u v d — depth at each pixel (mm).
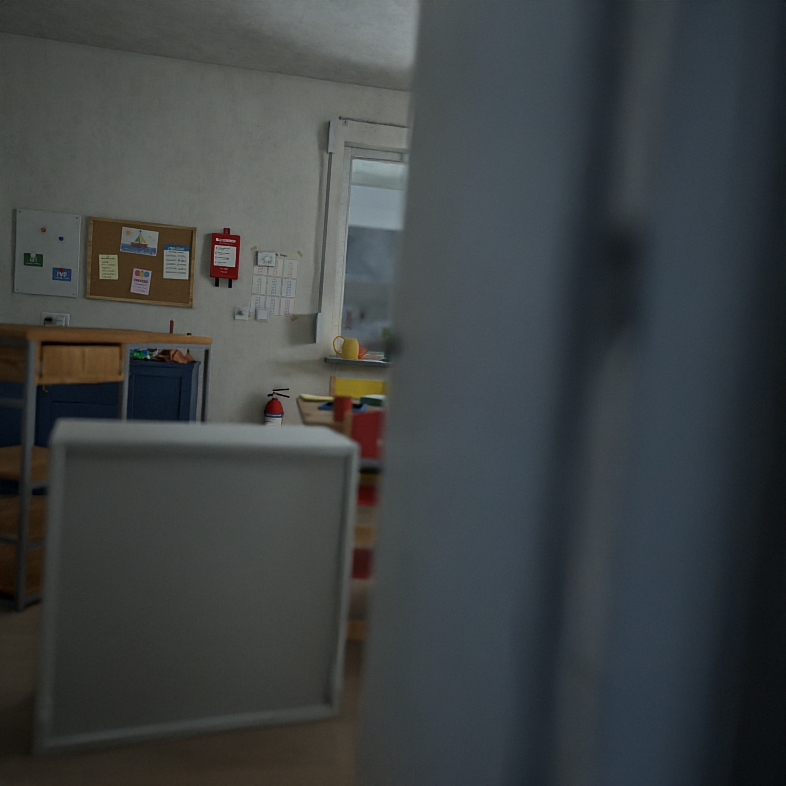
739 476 379
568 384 529
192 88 4459
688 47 445
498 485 636
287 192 4607
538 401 552
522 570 562
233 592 1924
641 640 452
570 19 542
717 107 410
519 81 656
